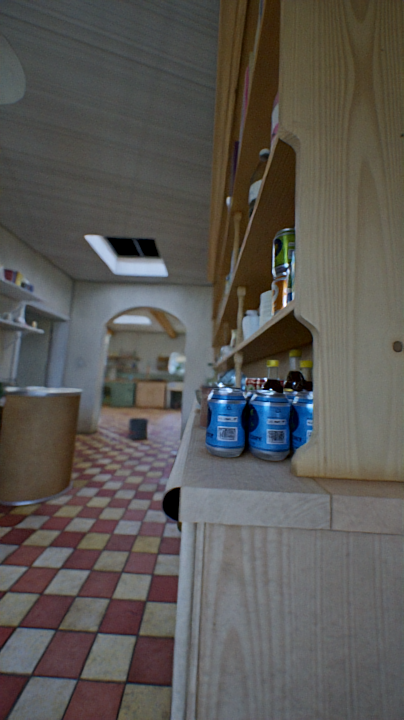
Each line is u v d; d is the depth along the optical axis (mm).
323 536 318
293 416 444
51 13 1139
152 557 1426
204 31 1175
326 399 358
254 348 953
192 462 385
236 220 1221
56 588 1195
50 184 2189
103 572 1303
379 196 393
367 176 397
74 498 2048
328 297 375
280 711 296
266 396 424
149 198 2306
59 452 2091
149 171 1999
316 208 392
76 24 1171
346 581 312
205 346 4280
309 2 438
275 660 303
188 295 4392
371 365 362
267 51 622
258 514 295
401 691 297
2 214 2648
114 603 1131
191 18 1134
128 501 2038
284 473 357
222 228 2239
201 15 1123
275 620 308
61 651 928
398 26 429
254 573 314
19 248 3135
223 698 299
